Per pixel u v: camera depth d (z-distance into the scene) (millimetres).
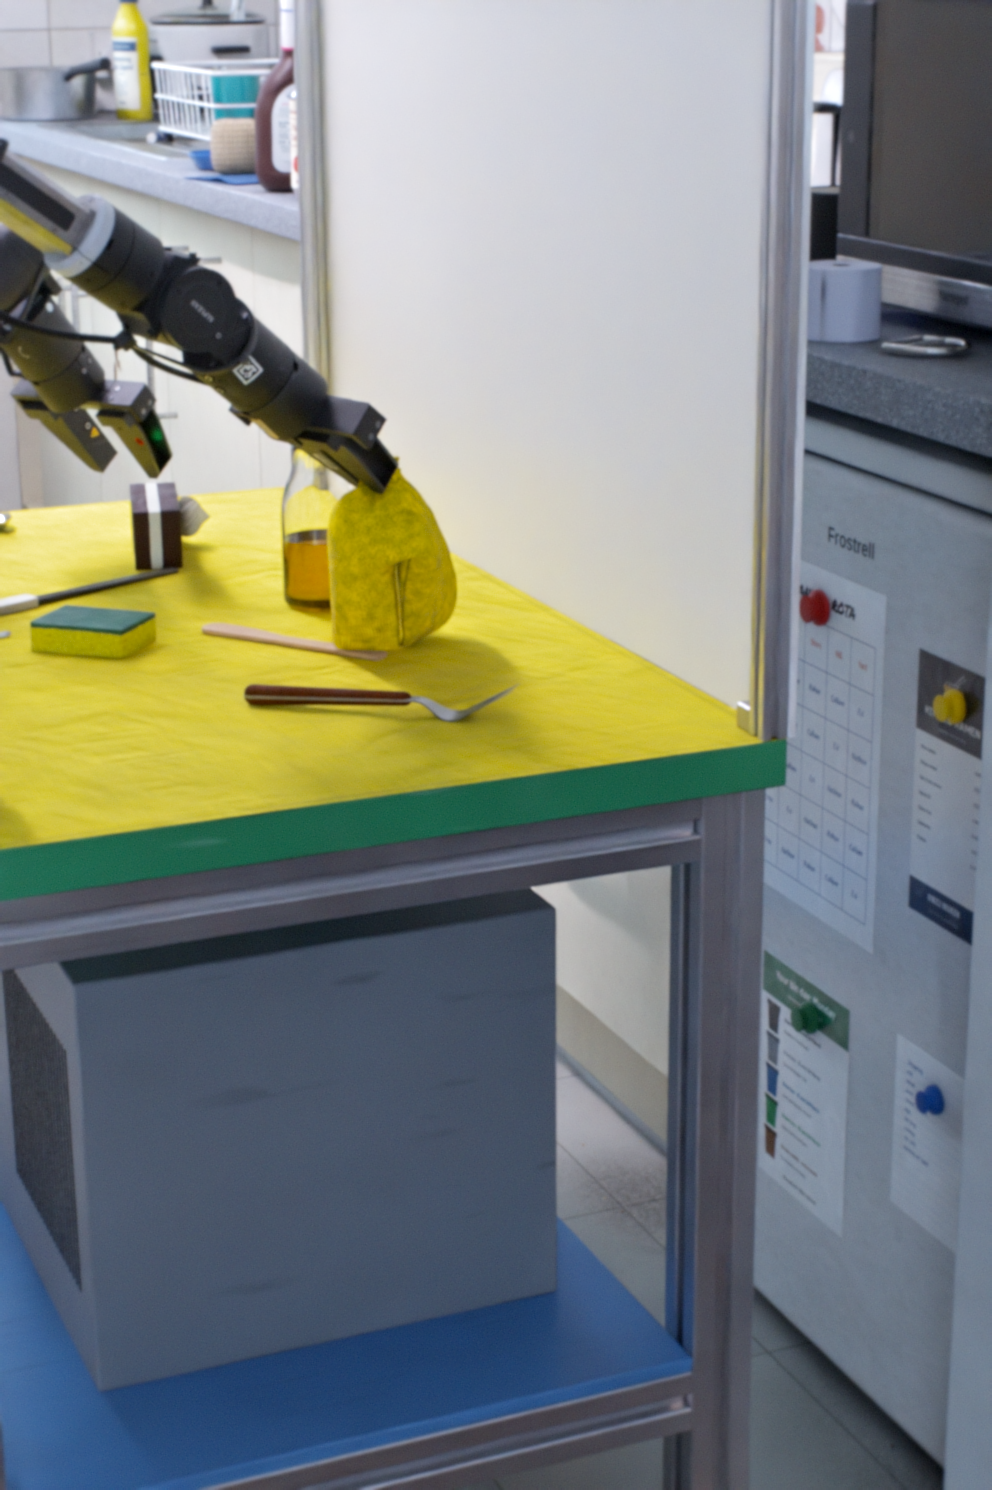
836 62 2783
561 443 2018
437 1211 1889
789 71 1601
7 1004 1956
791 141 1613
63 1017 1768
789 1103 2236
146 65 4637
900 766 1992
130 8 4611
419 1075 1851
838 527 2034
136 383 2129
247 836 1595
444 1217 1893
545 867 1697
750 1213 1844
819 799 2118
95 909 1580
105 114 4850
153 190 3674
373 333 2381
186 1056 1773
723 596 1794
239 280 3482
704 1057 1790
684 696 1830
